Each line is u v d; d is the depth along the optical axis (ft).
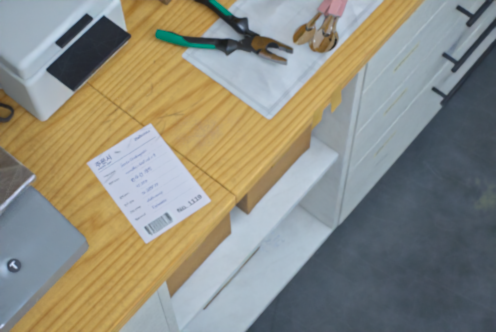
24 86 4.353
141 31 4.881
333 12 4.836
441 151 7.784
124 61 4.810
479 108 7.941
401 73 5.873
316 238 7.112
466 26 6.534
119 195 4.511
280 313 7.246
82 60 4.376
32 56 4.227
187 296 5.705
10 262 4.142
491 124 7.879
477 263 7.389
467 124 7.881
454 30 6.316
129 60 4.812
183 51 4.829
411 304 7.262
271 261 7.042
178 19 4.908
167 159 4.584
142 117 4.679
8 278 4.145
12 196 4.142
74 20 4.310
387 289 7.313
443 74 6.891
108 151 4.605
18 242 4.171
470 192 7.633
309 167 6.041
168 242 4.413
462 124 7.882
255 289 6.956
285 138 4.623
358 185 6.876
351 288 7.320
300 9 4.913
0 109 4.707
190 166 4.568
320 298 7.291
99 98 4.725
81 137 4.638
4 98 4.732
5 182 4.167
